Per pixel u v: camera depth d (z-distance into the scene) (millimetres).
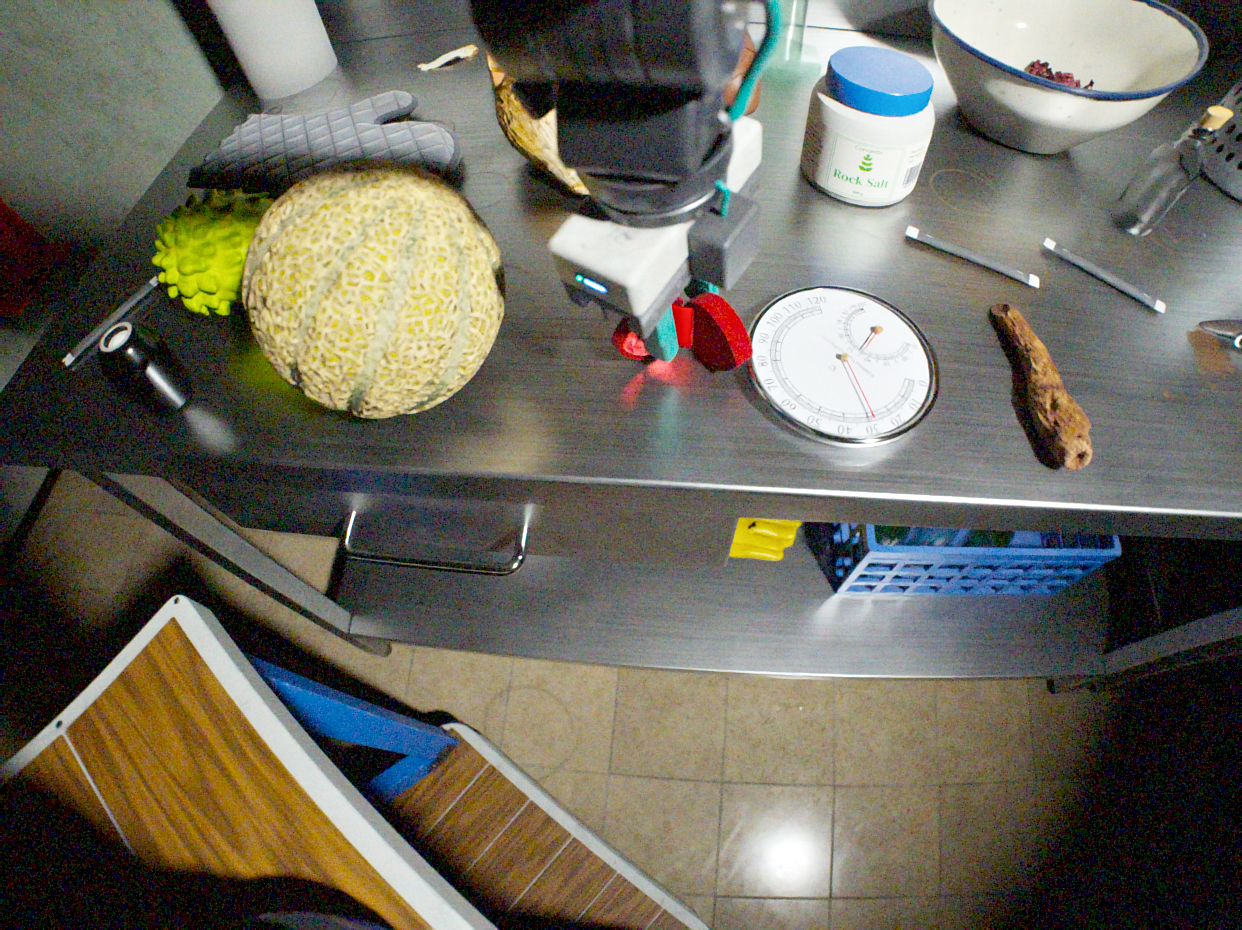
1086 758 1003
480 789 920
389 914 281
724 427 381
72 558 1309
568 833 884
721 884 963
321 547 1297
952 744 1045
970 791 1001
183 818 304
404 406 337
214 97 775
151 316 466
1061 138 465
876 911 919
